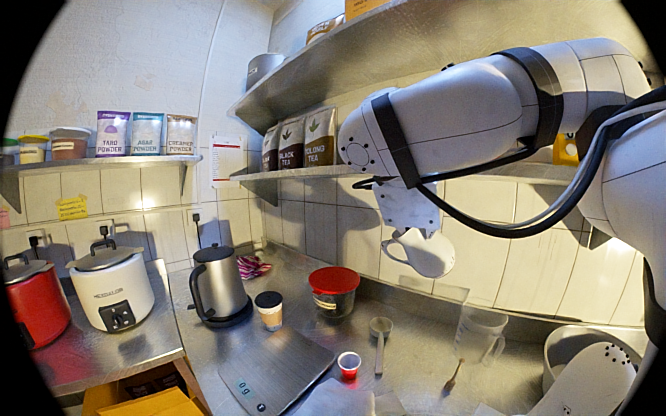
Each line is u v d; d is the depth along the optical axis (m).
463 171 0.138
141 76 0.483
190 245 0.808
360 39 0.342
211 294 0.448
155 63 0.515
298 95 0.653
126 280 0.331
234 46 0.816
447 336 0.432
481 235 0.430
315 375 0.318
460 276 0.472
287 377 0.305
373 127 0.141
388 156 0.151
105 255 0.311
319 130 0.580
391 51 0.380
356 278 0.602
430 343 0.417
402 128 0.126
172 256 0.729
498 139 0.093
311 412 0.239
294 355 0.371
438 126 0.109
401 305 0.582
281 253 1.013
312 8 0.712
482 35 0.252
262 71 0.588
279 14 0.906
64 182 0.288
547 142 0.096
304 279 0.809
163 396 0.305
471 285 0.452
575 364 0.068
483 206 0.422
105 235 0.435
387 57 0.409
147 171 0.608
